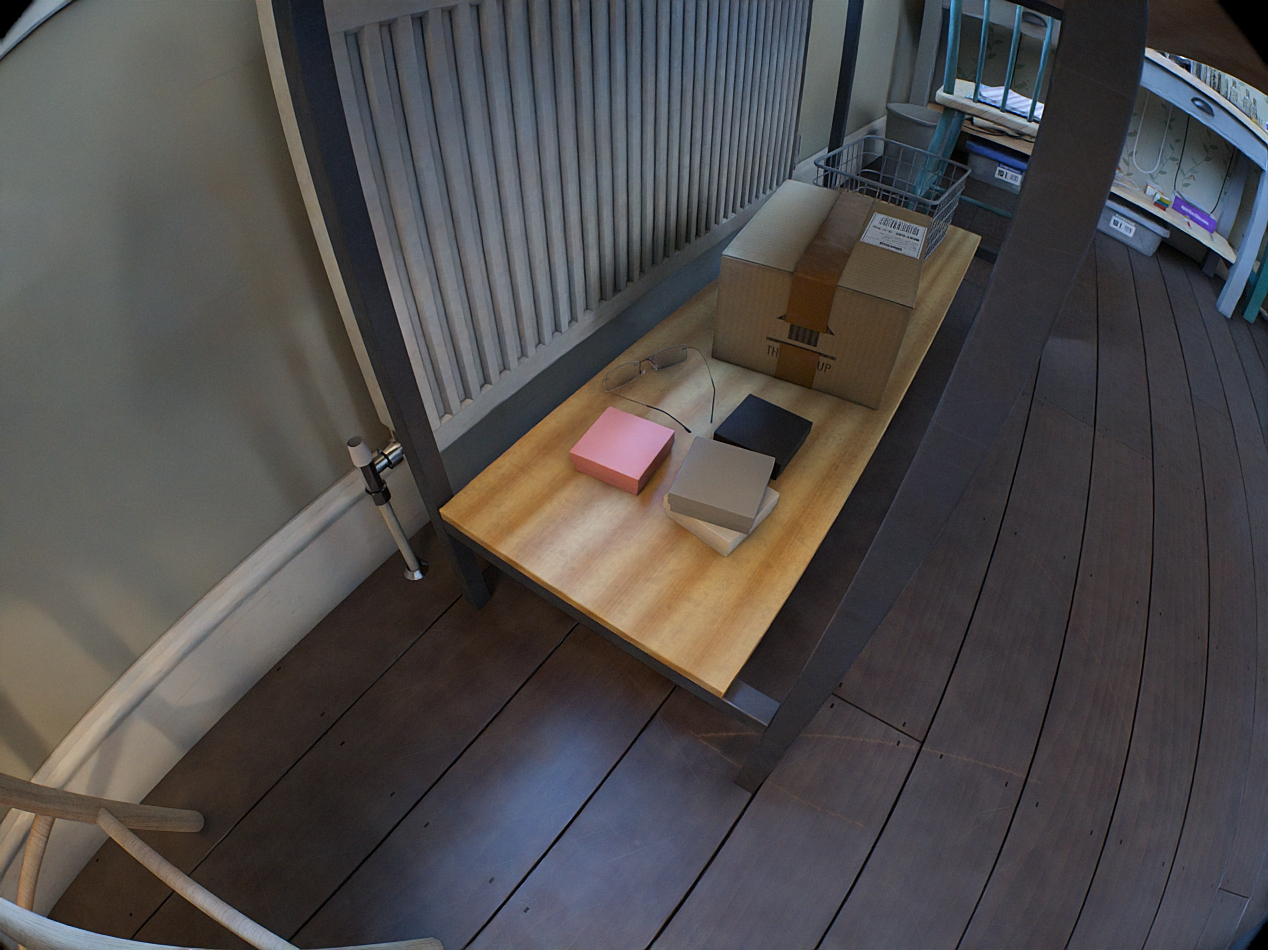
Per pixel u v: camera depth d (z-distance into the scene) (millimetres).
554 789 617
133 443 451
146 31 272
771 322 678
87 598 454
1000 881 514
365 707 674
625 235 818
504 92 513
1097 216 126
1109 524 838
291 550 660
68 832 453
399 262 531
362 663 713
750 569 550
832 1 1145
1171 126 1443
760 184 1082
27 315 311
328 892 525
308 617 728
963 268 952
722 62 776
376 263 406
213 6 308
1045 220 138
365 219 379
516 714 675
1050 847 529
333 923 503
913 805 587
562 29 521
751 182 1054
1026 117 981
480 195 564
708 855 567
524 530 582
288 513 654
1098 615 729
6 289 283
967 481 213
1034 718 640
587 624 551
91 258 344
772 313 668
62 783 442
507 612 765
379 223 482
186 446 504
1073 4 90
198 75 339
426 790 612
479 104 498
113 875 484
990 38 1745
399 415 506
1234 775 519
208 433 521
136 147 330
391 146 450
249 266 480
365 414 694
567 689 696
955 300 1278
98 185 318
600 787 619
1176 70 987
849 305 614
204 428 514
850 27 905
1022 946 457
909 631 734
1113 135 108
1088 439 973
